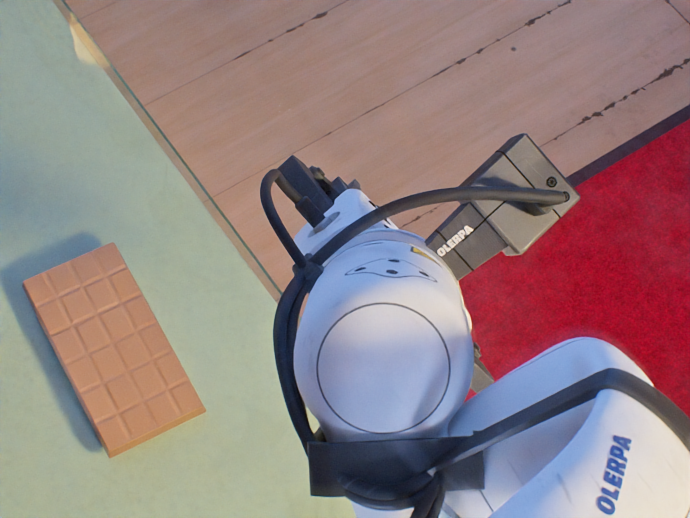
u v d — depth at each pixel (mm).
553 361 636
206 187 2220
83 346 1057
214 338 1081
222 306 1094
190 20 2372
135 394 1040
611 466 538
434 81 2329
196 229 1125
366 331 613
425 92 2318
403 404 617
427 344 613
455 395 620
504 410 631
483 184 718
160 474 1029
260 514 1017
